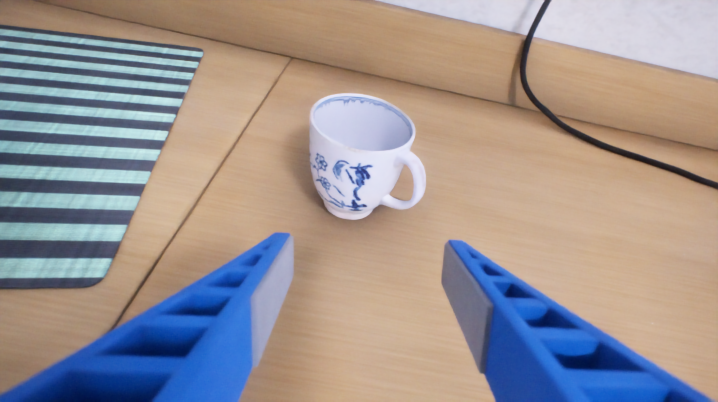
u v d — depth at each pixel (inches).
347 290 8.28
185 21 15.65
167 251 8.18
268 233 9.04
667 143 16.75
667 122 16.41
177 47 14.91
